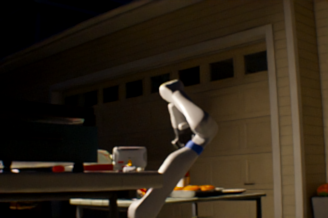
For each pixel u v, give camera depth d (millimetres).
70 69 9102
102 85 8727
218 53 6866
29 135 1043
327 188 5460
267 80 6242
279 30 5895
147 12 7296
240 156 6453
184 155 1924
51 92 9487
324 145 5992
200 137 1991
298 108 5622
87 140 1191
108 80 8612
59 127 1141
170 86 2210
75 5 13482
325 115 6015
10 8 14146
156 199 1856
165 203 2231
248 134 6390
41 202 9204
